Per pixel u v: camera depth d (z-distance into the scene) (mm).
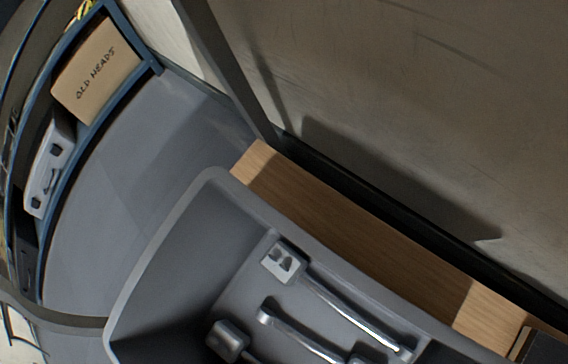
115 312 191
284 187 454
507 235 366
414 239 608
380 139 376
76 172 728
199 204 252
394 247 410
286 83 404
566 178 198
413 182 429
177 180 688
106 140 771
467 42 164
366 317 366
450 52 182
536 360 282
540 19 113
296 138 617
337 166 586
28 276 352
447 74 203
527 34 128
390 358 341
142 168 711
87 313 515
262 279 391
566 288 366
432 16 163
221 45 274
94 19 575
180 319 304
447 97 226
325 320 366
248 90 364
